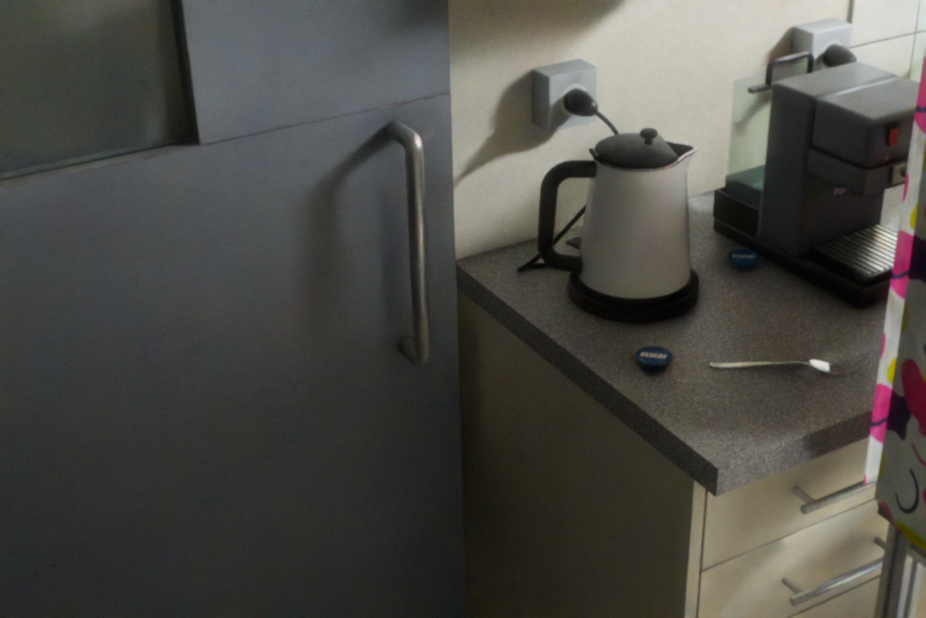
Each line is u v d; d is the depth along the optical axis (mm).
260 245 1577
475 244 1993
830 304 1835
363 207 1626
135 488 1629
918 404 1427
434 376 1791
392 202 1644
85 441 1568
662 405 1621
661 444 1596
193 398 1618
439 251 1710
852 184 1757
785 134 1840
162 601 1720
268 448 1704
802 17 2132
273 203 1562
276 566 1790
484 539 2141
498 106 1912
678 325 1794
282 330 1641
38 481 1559
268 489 1731
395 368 1753
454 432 1850
